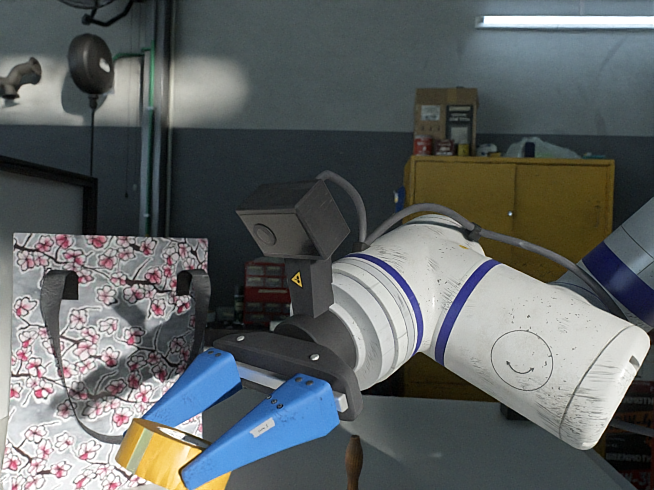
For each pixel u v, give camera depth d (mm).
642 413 2681
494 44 3098
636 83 3042
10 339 1201
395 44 3140
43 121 3301
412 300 390
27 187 1243
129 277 858
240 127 3211
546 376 356
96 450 842
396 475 962
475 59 3107
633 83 3043
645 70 3038
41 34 3299
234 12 3209
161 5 3140
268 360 352
